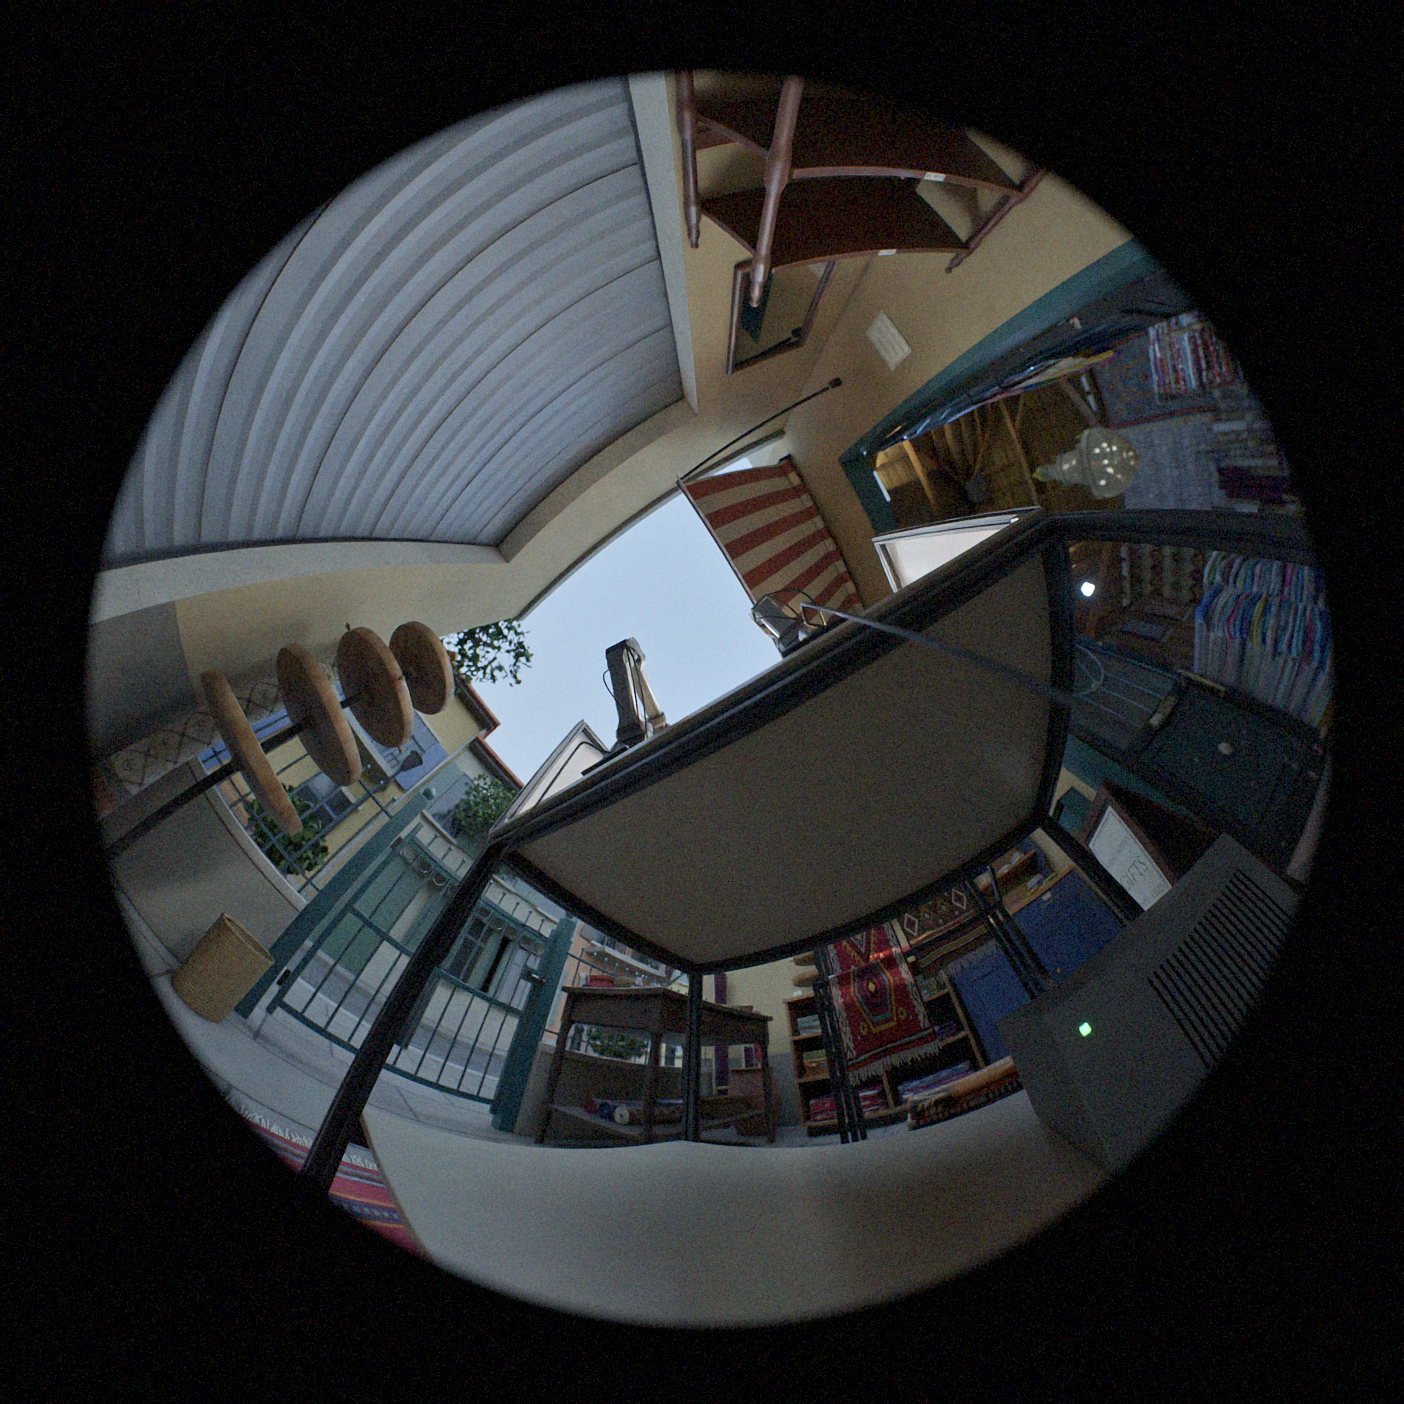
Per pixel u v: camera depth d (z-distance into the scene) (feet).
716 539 5.420
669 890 2.004
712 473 6.868
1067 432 6.746
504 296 0.823
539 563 6.063
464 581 4.201
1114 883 0.821
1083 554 10.385
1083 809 2.385
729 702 1.355
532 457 3.275
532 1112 1.361
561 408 2.668
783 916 2.209
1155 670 1.920
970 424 9.641
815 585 7.432
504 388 1.819
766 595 2.341
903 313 1.392
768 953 2.522
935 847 1.885
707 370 2.753
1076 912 2.184
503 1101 1.306
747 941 2.448
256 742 0.660
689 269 1.045
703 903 2.084
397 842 2.633
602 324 1.666
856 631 1.172
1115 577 9.560
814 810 1.639
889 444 4.174
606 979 3.446
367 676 2.117
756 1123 2.254
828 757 1.481
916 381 2.121
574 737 3.414
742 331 2.104
